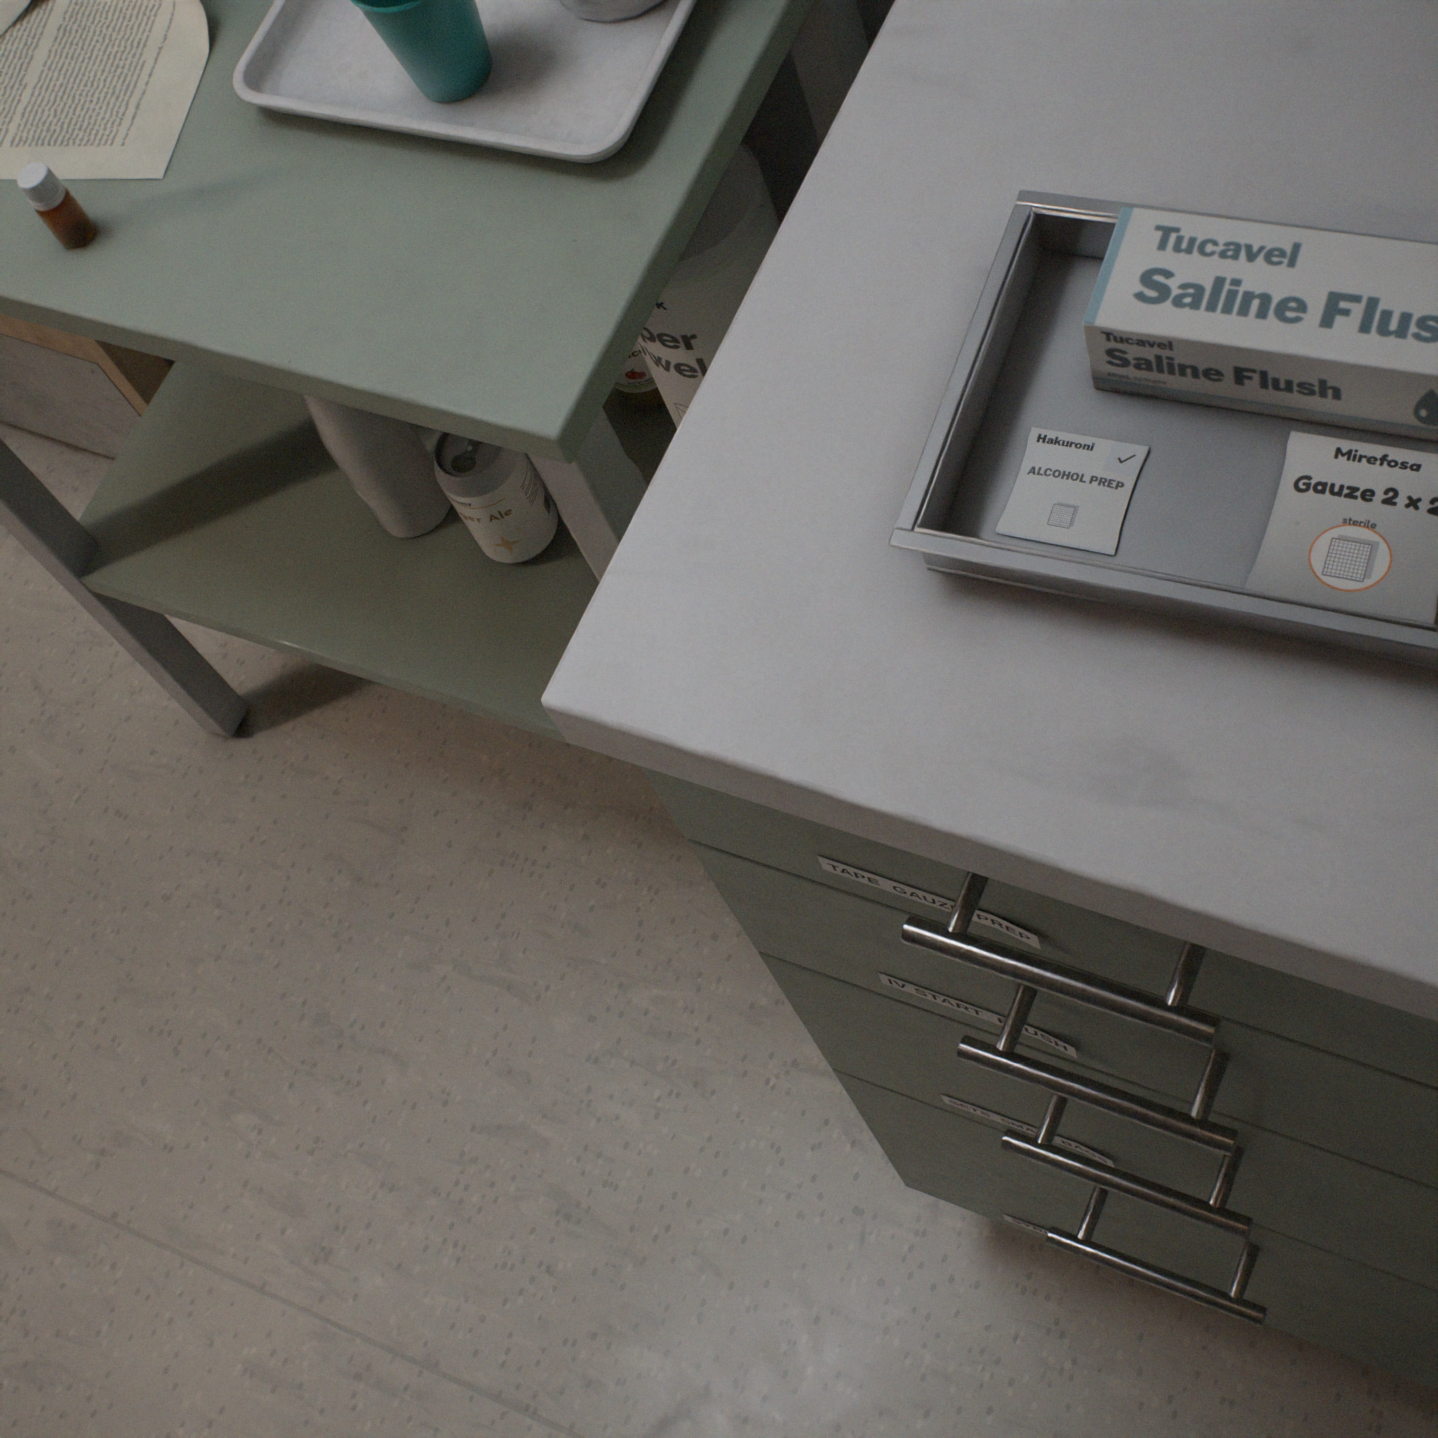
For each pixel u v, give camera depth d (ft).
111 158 4.270
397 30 3.907
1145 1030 3.453
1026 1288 5.479
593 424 3.981
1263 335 2.839
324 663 5.705
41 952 6.626
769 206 4.885
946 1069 4.182
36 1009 6.538
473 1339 5.757
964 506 3.004
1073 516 2.947
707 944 6.116
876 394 3.137
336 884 6.490
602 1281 5.746
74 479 7.467
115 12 4.465
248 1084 6.256
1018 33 3.385
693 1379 5.572
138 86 4.347
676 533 3.109
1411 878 2.627
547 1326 5.726
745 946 6.086
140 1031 6.419
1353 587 2.797
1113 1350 5.362
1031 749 2.823
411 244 3.981
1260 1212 4.130
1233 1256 4.530
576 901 6.275
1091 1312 5.416
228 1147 6.180
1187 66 3.276
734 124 3.971
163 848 6.693
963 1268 5.539
